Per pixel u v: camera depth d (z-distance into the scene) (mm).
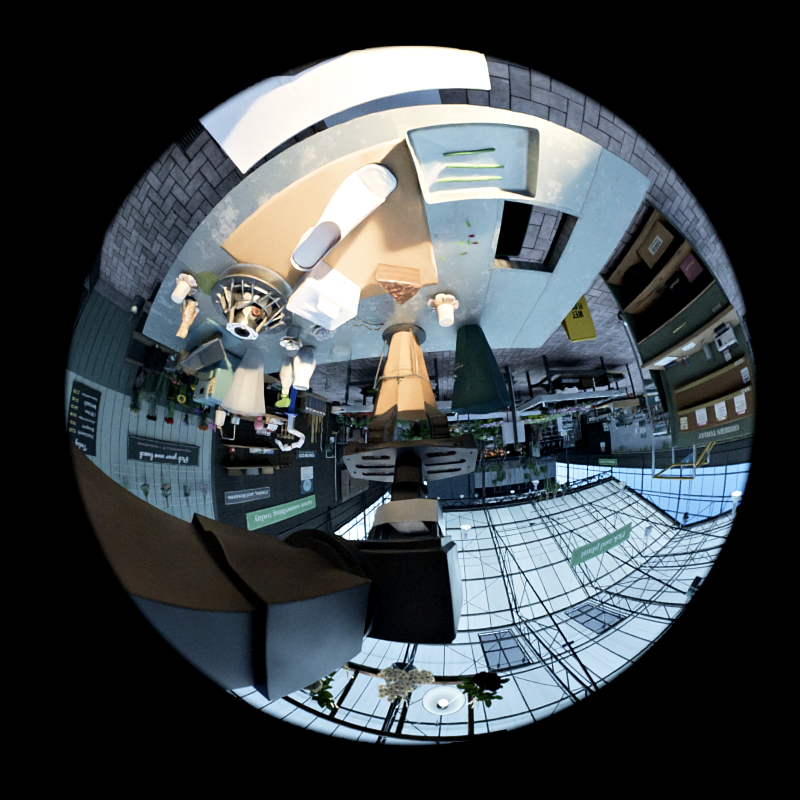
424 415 693
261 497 2664
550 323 560
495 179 162
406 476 174
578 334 1104
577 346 2228
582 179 95
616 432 7824
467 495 15912
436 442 201
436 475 209
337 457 5885
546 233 800
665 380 621
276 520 2855
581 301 1055
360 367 3161
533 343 712
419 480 168
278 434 3446
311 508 4100
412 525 142
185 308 276
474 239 305
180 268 183
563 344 2234
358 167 155
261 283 318
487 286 440
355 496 6581
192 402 1461
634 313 770
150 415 863
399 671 177
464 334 612
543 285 398
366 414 2925
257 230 216
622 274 737
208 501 1543
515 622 2491
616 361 2500
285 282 376
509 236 575
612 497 6169
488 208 228
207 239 169
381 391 587
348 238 299
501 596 3743
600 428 9537
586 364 2816
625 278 724
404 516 134
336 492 5490
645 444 5165
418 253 352
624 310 800
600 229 174
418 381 580
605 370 2336
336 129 77
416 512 135
